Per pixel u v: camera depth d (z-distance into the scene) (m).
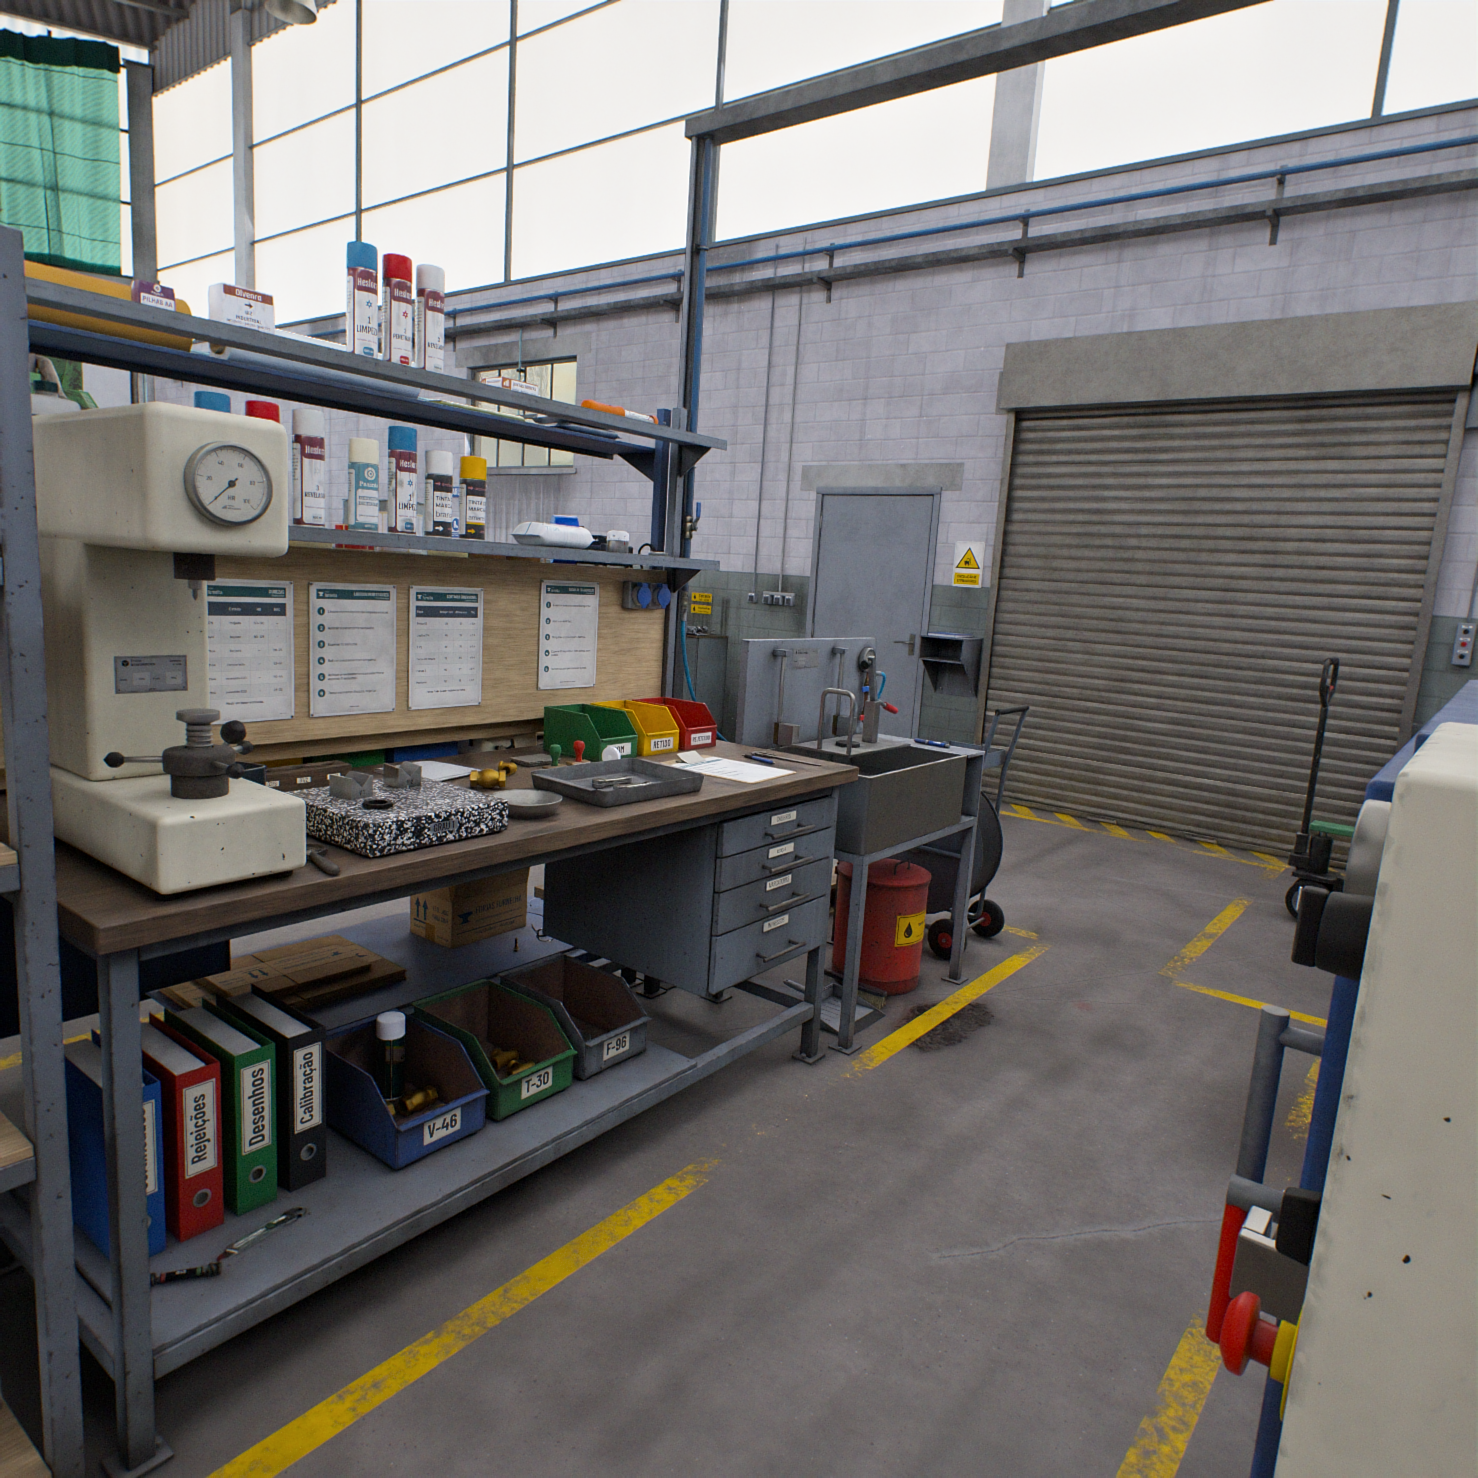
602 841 2.153
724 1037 3.128
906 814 3.165
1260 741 5.913
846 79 2.706
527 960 3.140
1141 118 6.177
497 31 9.544
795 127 7.665
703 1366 1.825
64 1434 1.408
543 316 9.070
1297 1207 0.606
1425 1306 0.413
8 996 2.029
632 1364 1.819
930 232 6.852
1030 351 6.375
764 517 8.015
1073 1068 3.074
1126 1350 1.931
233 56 12.175
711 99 8.115
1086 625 6.489
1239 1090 3.003
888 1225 2.261
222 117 12.704
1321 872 4.652
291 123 11.781
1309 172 5.560
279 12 8.357
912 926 3.509
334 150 11.311
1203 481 6.005
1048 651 6.655
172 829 1.423
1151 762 6.302
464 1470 1.586
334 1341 1.827
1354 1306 0.429
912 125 7.088
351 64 10.975
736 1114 2.686
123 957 1.416
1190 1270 2.176
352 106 10.934
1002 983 3.706
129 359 2.138
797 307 7.650
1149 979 3.840
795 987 3.423
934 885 4.010
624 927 2.704
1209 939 4.347
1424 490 5.353
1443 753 0.451
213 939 1.514
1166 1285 2.123
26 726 1.242
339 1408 1.684
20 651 1.226
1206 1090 2.989
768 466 7.946
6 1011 2.030
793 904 2.772
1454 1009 0.397
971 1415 1.755
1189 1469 1.674
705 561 3.054
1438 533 5.285
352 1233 1.832
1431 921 0.399
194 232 13.401
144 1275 1.508
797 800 2.736
